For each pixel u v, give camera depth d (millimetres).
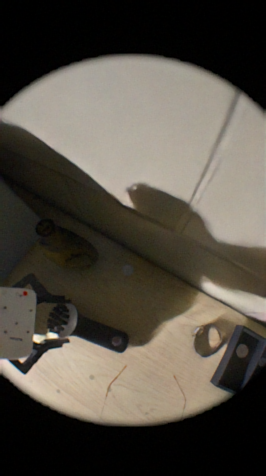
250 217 127
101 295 329
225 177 113
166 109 96
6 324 189
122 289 333
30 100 146
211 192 131
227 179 113
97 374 269
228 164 103
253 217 125
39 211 418
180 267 298
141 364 276
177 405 243
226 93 70
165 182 150
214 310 311
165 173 142
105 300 324
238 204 124
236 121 80
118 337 296
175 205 169
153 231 242
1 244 287
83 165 201
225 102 75
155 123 108
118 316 312
